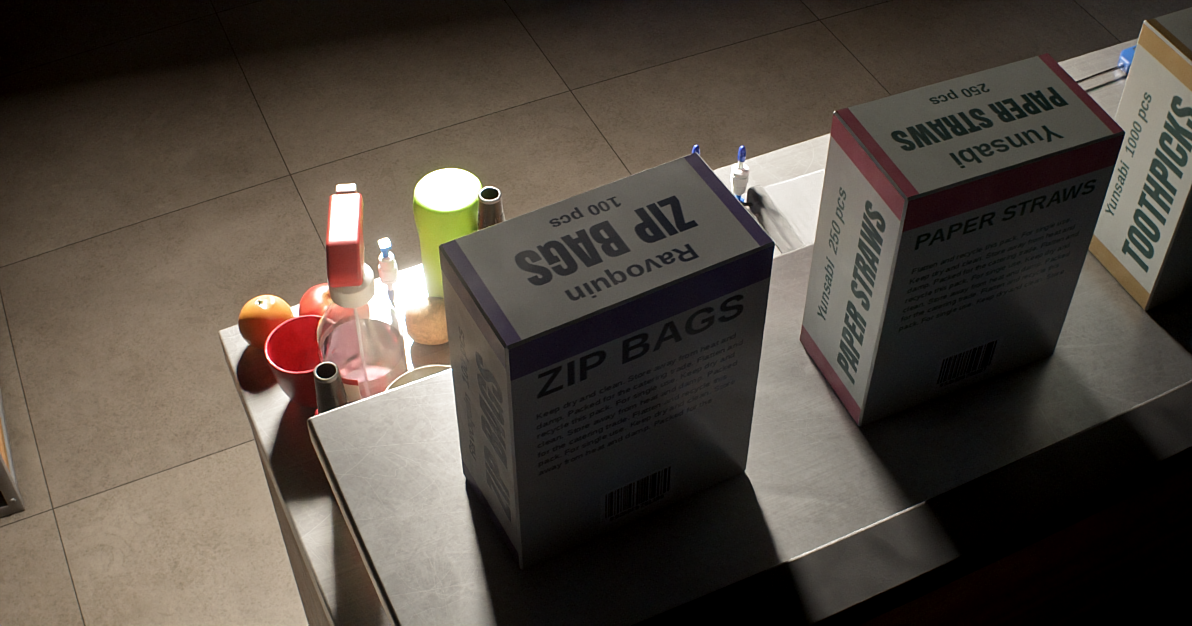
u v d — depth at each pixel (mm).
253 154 2888
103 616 2166
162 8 3229
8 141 2918
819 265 768
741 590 694
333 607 1164
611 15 3209
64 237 2726
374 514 739
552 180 2841
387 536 730
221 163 2870
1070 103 710
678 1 3248
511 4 3234
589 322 612
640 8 3228
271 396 1311
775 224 1436
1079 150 690
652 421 685
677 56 3111
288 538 1445
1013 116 702
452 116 2969
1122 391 799
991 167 676
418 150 2898
